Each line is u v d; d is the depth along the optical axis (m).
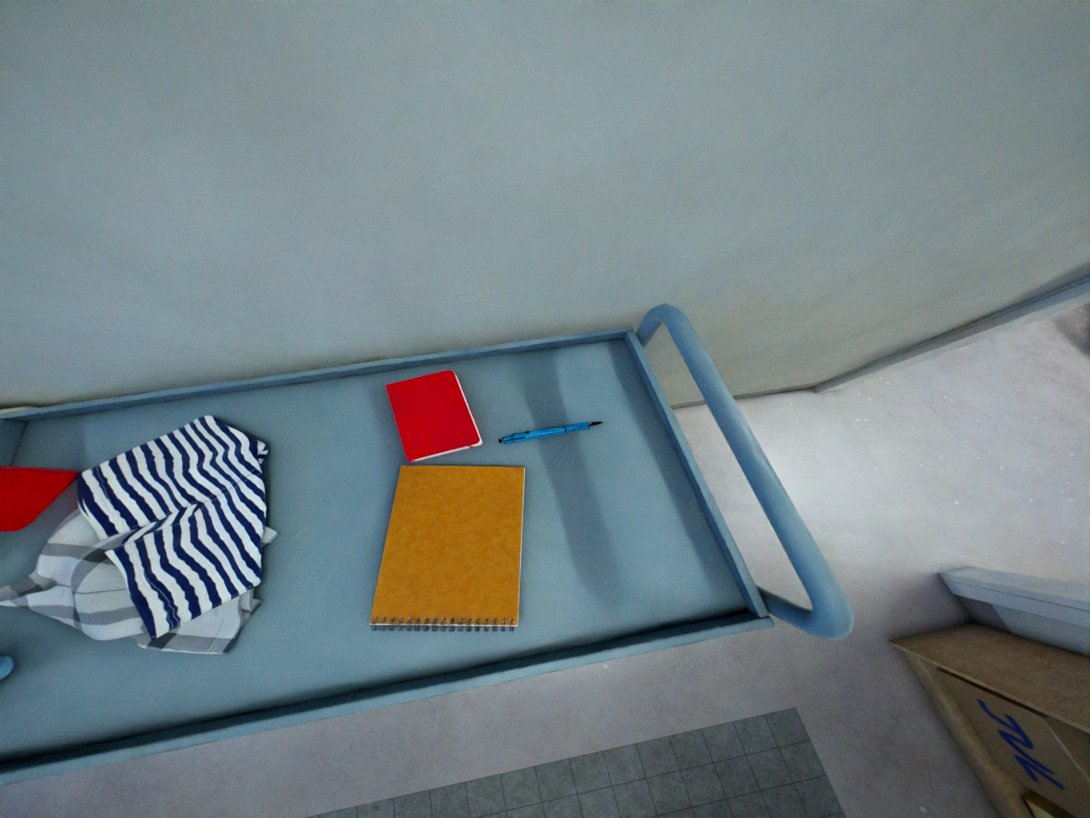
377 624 0.326
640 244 0.371
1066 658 0.856
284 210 0.264
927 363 1.471
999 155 0.331
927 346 0.990
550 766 0.937
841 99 0.251
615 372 0.453
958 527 1.194
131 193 0.233
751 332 0.686
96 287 0.306
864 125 0.275
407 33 0.179
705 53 0.209
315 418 0.425
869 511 1.216
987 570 1.083
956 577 1.083
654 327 0.422
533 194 0.287
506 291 0.414
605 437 0.415
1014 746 0.822
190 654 0.325
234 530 0.356
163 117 0.196
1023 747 0.804
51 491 0.378
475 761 0.941
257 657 0.324
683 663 1.033
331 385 0.445
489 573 0.344
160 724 0.303
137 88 0.182
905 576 1.130
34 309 0.319
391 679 0.317
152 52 0.170
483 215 0.299
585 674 1.021
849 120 0.269
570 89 0.216
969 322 0.874
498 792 0.915
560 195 0.292
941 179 0.350
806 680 1.015
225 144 0.214
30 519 0.372
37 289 0.298
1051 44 0.238
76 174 0.217
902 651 1.039
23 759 0.292
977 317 0.843
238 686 0.315
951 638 1.014
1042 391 1.415
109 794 0.914
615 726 0.972
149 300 0.332
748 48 0.210
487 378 0.449
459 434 0.395
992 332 0.893
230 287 0.333
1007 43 0.233
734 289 0.503
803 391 1.415
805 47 0.215
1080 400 1.398
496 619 0.329
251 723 0.289
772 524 0.281
